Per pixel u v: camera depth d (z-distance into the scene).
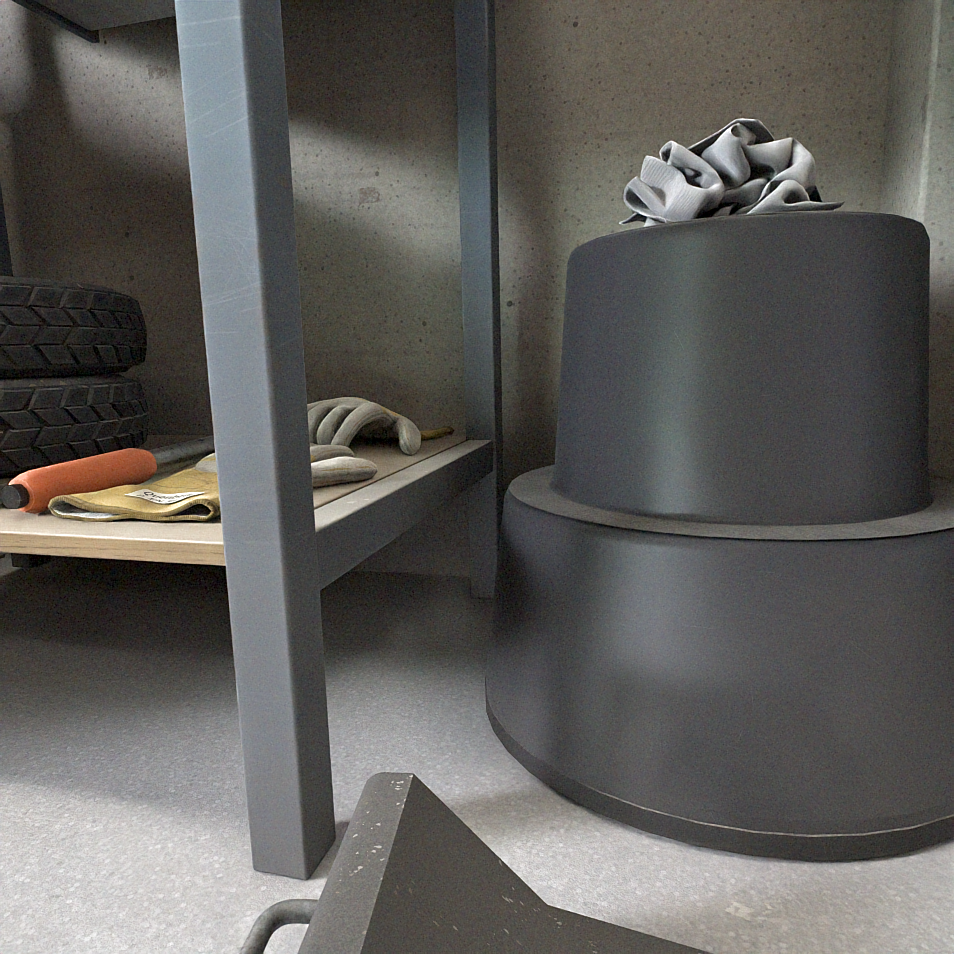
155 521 0.478
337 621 0.861
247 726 0.424
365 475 0.605
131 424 0.782
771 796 0.434
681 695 0.448
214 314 0.381
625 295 0.497
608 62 0.856
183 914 0.410
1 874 0.447
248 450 0.391
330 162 0.967
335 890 0.271
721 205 0.562
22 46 1.060
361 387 1.013
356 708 0.646
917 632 0.432
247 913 0.410
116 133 1.045
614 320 0.506
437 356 0.976
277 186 0.382
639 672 0.461
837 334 0.452
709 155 0.550
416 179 0.941
